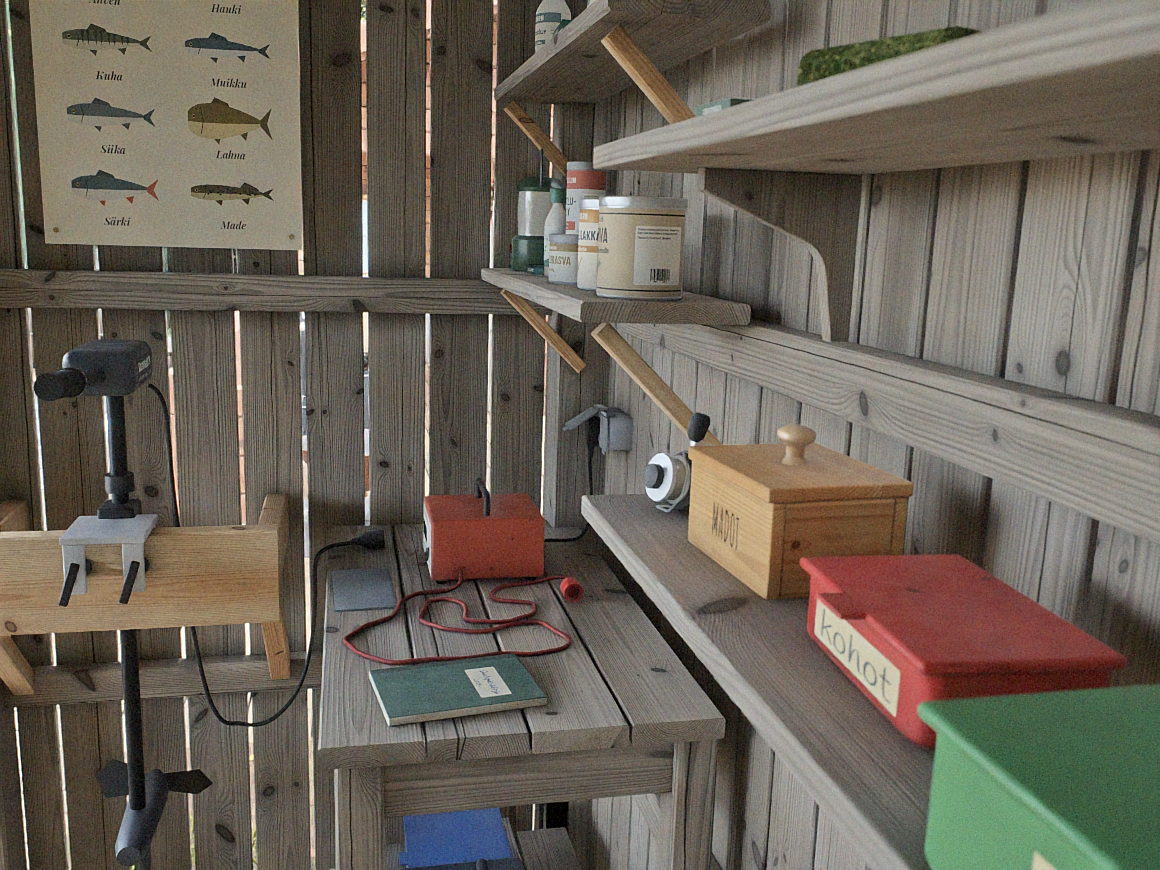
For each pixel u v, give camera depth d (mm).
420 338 2145
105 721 2162
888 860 483
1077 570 768
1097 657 573
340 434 2149
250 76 1933
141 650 2149
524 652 1518
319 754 1238
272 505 2055
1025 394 761
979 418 811
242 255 2037
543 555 1837
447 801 1320
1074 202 767
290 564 2181
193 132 1931
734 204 966
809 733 592
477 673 1429
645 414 1873
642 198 1255
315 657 2193
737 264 1426
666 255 1277
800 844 1248
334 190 2050
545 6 1923
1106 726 446
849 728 600
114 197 1924
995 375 864
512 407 2218
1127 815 377
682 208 1285
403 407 2166
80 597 1742
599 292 1314
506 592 1784
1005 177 846
